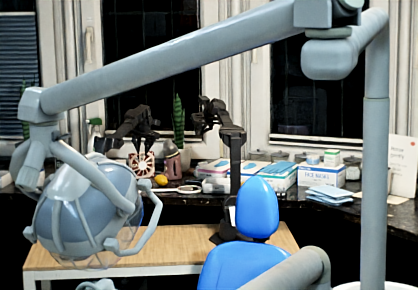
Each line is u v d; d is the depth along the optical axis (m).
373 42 1.875
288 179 3.692
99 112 4.222
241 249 2.893
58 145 1.563
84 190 1.644
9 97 4.301
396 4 3.705
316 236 3.922
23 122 4.118
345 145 3.917
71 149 1.564
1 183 3.798
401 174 3.529
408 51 3.716
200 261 3.193
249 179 2.868
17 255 4.276
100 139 3.433
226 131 3.364
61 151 1.559
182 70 1.239
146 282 4.028
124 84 1.336
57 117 1.566
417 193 3.546
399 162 3.533
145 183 1.728
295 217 3.948
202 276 2.904
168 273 3.196
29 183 1.531
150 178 3.932
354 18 1.026
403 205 3.393
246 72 4.072
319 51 1.000
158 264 3.184
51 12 4.155
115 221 1.665
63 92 1.470
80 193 1.640
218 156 4.167
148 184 1.731
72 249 1.649
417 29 3.642
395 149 3.545
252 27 1.096
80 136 4.296
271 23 1.069
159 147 4.206
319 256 1.540
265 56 4.002
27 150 1.593
